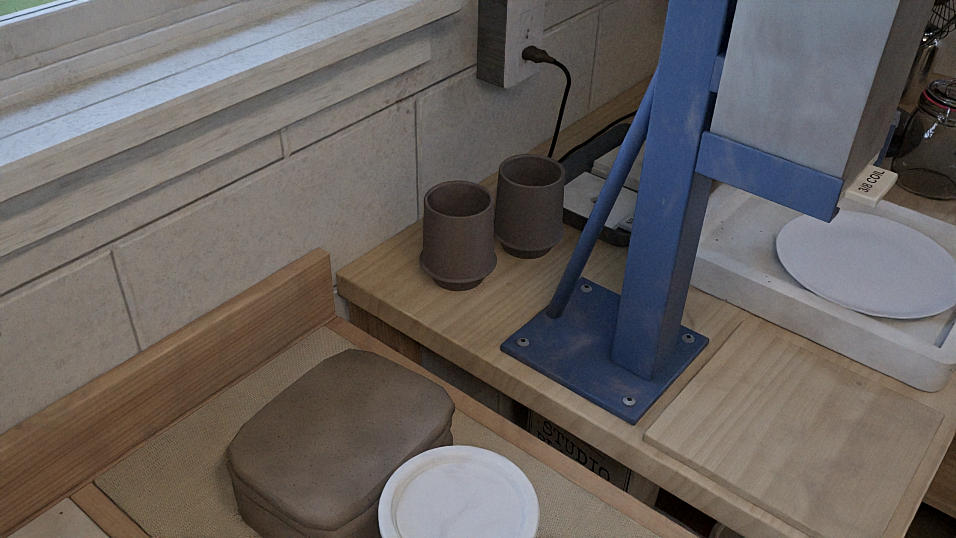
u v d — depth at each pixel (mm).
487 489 702
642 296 836
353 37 842
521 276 1039
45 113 687
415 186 1099
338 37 828
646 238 799
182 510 807
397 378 831
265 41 811
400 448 762
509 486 705
